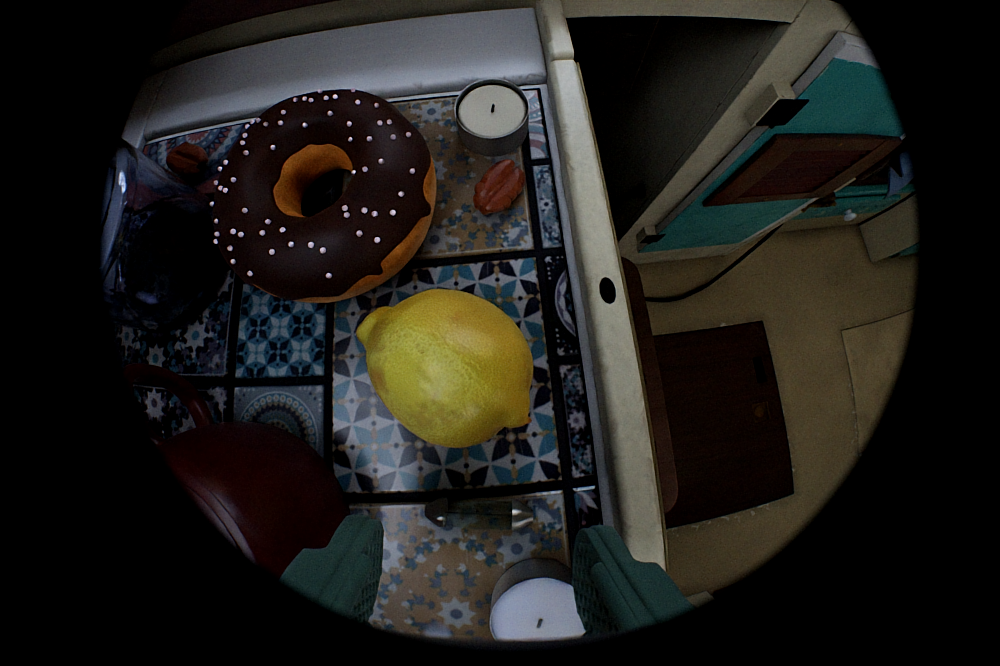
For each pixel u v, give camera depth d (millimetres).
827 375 922
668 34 486
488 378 104
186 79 212
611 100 768
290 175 155
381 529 98
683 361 949
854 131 397
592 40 393
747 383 925
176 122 200
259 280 132
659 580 71
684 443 880
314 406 147
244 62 214
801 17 258
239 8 193
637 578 72
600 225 157
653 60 546
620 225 793
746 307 993
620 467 126
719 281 1020
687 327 979
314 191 181
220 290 164
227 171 140
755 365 1083
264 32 238
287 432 140
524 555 128
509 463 140
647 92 584
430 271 167
